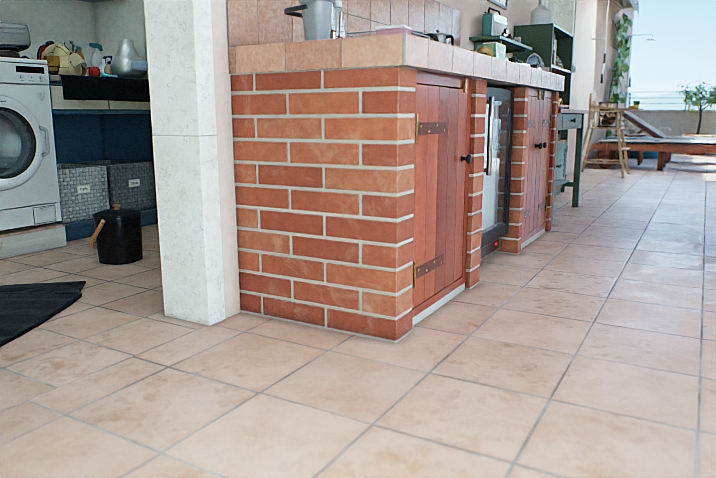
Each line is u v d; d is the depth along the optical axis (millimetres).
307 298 1971
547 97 3299
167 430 1327
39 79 3034
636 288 2404
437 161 2031
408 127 1764
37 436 1298
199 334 1915
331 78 1785
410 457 1220
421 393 1503
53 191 3167
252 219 2029
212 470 1176
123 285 2474
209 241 1955
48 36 3692
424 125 1901
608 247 3156
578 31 6816
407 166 1789
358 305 1877
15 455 1224
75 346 1814
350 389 1527
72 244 3276
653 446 1252
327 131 1823
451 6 3533
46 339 1871
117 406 1437
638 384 1544
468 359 1712
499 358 1718
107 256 2819
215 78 1918
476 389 1523
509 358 1717
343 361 1702
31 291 2358
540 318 2055
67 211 3362
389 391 1515
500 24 3918
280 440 1286
